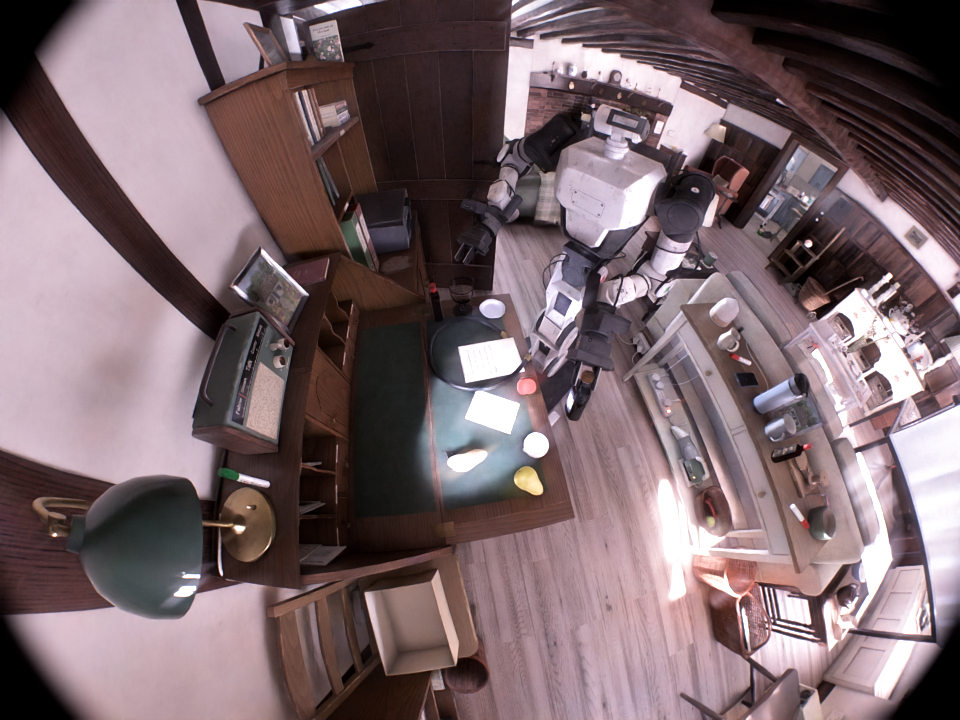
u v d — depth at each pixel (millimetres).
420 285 1327
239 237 542
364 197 1235
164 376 314
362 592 726
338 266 803
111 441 186
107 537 76
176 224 327
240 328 411
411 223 1305
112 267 198
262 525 345
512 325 993
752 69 557
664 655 793
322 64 451
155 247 281
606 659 832
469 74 838
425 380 862
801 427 629
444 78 855
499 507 661
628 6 473
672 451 1304
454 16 606
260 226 633
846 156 762
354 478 685
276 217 636
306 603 465
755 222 3947
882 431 1312
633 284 601
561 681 784
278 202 599
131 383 240
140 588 79
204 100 281
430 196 1421
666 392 1511
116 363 213
